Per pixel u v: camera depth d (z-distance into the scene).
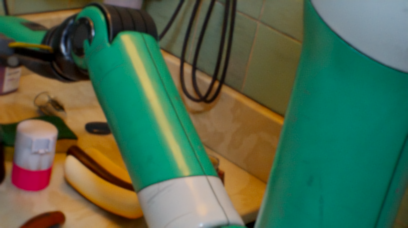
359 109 0.550
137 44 0.856
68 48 0.912
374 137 0.557
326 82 0.556
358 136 0.557
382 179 0.574
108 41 0.860
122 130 0.818
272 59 1.244
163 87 0.833
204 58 1.333
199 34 1.331
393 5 0.513
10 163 1.182
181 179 0.772
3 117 1.296
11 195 1.111
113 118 0.831
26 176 1.118
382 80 0.539
